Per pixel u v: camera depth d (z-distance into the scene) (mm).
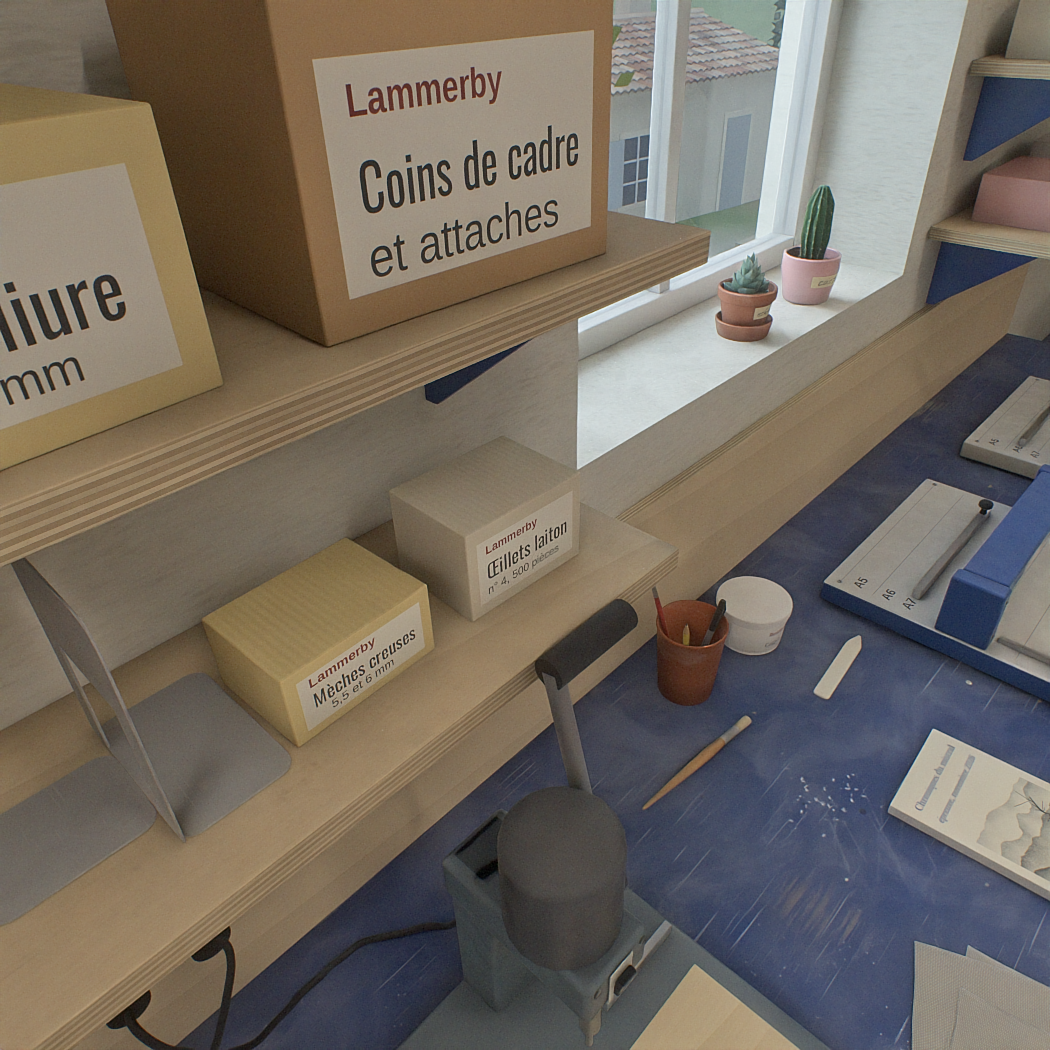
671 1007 732
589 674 1094
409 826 910
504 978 703
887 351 1479
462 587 596
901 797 944
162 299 316
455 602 614
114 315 304
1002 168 1456
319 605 537
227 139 367
